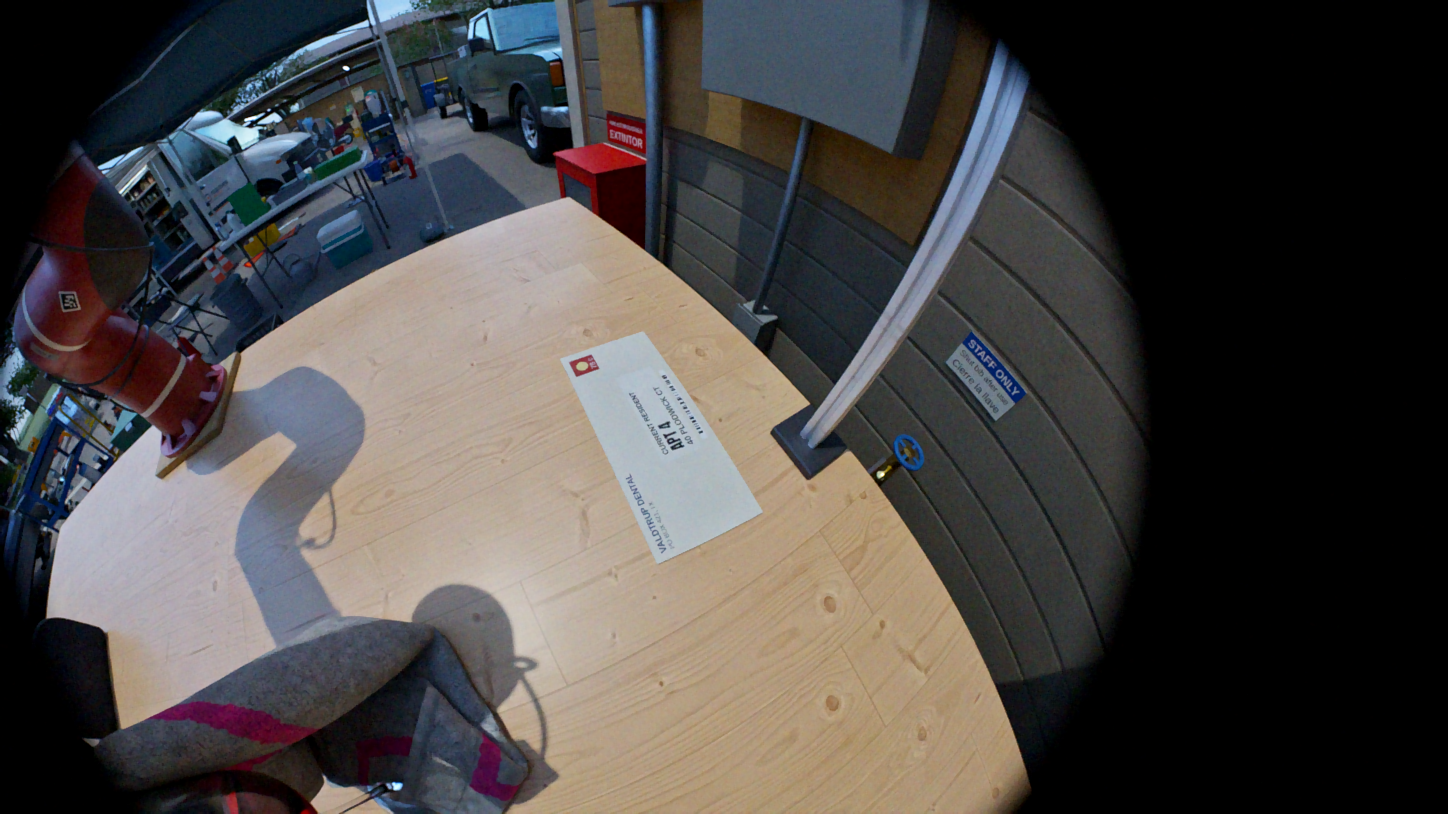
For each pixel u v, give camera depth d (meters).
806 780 0.159
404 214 2.780
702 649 0.231
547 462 0.330
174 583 0.289
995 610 0.318
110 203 0.130
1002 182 0.164
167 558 0.310
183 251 3.438
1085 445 0.157
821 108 0.270
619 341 0.396
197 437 0.405
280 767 0.135
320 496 0.338
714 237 0.753
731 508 0.283
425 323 0.464
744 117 0.462
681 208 0.803
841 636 0.214
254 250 3.341
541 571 0.278
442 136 4.939
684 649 0.233
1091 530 0.147
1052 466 0.211
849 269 0.464
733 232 0.685
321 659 0.165
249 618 0.266
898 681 0.180
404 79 7.194
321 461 0.362
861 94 0.213
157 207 2.855
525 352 0.407
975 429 0.335
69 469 1.113
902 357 0.435
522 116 2.755
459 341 0.433
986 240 0.223
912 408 0.447
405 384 0.406
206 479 0.375
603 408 0.351
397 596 0.276
